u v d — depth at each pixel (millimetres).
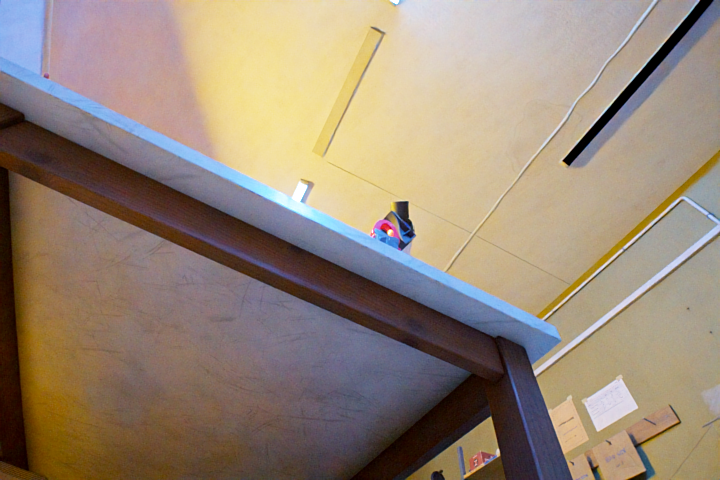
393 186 2644
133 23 2195
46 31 2216
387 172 2591
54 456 1222
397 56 2186
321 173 2634
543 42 2083
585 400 2438
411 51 2165
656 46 2042
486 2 2002
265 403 938
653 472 1906
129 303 780
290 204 636
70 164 546
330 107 2379
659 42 2030
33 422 1106
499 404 653
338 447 1025
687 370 1970
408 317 661
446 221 2763
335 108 2366
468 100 2288
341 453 1042
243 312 765
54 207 660
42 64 2307
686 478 1761
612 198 2556
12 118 546
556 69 2152
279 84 2326
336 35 2151
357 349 798
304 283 599
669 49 2006
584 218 2657
